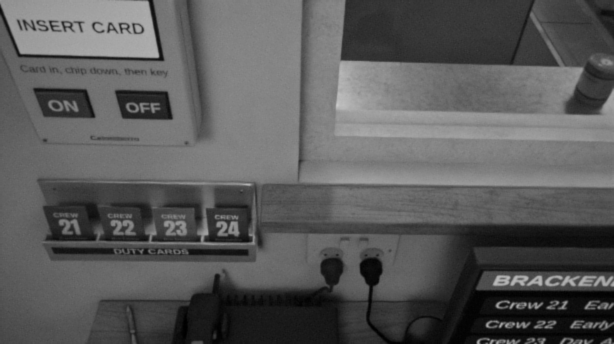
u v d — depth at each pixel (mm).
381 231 732
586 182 790
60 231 761
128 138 612
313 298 978
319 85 699
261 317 859
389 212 732
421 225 725
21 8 496
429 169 793
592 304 603
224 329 812
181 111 587
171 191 759
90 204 774
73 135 608
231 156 723
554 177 795
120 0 493
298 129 692
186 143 618
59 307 978
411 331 879
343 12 627
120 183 745
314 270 916
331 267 849
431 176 783
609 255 558
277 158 727
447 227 729
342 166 789
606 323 634
